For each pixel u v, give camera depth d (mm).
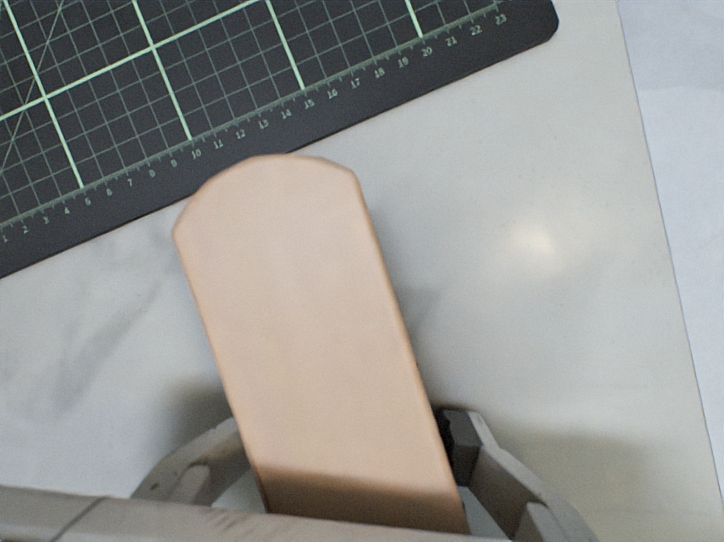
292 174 61
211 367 110
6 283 113
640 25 100
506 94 103
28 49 107
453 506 63
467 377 106
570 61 101
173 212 109
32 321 113
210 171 106
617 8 100
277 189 61
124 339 111
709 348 102
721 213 100
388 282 63
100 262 111
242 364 64
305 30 103
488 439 86
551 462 106
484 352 106
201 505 62
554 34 101
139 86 106
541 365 105
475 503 107
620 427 104
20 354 114
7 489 51
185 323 110
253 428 65
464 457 85
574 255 103
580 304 104
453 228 105
